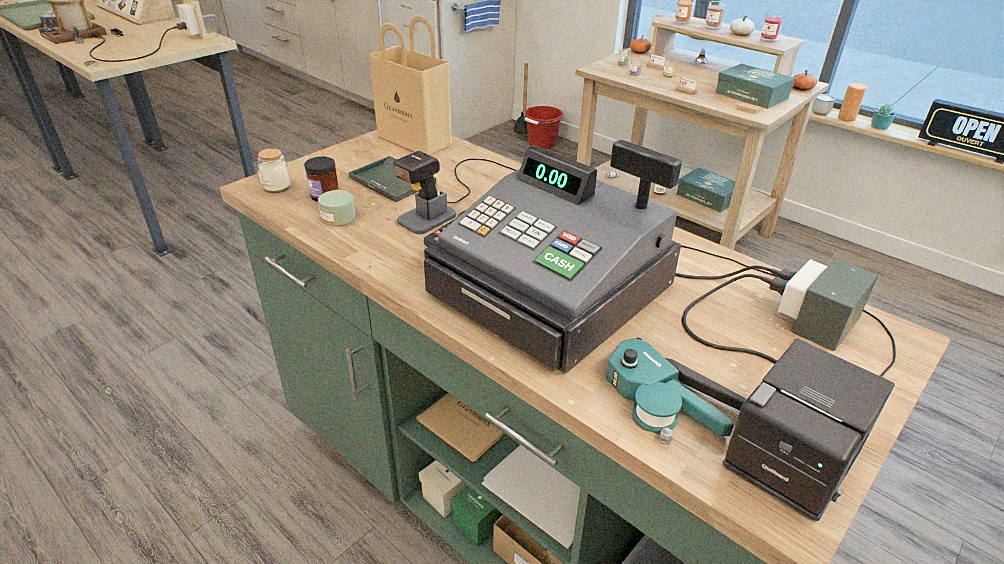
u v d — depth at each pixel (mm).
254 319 2685
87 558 1847
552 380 1139
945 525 1970
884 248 3128
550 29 3898
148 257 3031
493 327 1206
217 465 2101
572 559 1358
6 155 3841
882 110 2866
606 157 3952
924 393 2404
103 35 2885
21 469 2084
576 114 4039
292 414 2276
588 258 1157
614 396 1111
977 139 2661
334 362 1723
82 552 1861
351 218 1554
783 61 2730
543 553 1650
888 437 1050
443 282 1254
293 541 1891
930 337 1247
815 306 1195
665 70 2851
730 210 2756
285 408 2298
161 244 3041
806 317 1217
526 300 1152
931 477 2107
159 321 2667
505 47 4070
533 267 1171
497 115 4277
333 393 1826
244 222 1725
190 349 2536
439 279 1259
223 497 2007
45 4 3252
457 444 1634
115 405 2301
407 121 1826
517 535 1717
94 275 2913
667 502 1038
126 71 2602
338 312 1571
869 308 1316
